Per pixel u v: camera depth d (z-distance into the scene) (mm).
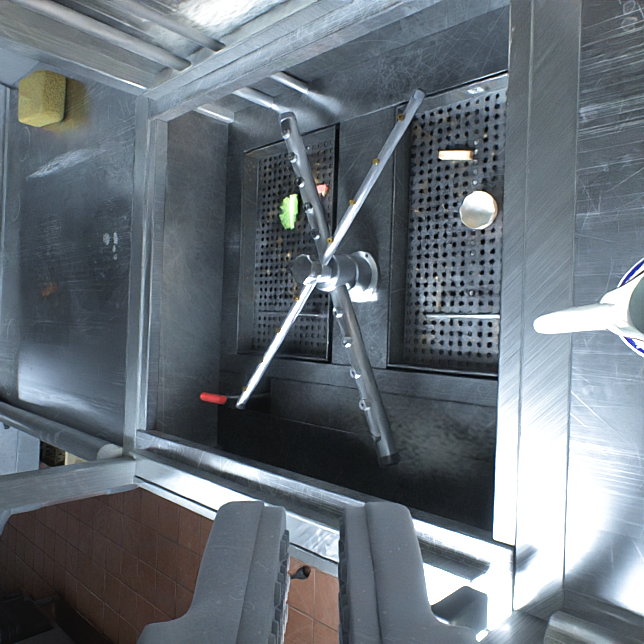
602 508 374
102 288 909
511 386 425
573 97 395
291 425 819
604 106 380
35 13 672
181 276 890
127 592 2608
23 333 1160
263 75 660
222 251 948
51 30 710
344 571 73
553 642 356
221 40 711
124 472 808
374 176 614
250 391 754
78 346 967
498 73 608
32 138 1157
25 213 1173
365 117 737
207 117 919
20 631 2638
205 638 59
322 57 737
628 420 364
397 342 706
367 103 736
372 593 67
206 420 931
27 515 3530
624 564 363
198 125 908
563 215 398
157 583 2425
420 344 698
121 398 852
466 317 617
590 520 379
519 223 424
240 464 645
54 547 3218
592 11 388
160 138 817
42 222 1104
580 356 386
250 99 845
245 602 65
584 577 380
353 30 553
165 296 869
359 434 729
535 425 407
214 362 940
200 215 914
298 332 853
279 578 74
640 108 365
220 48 702
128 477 812
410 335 709
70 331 993
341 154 765
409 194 717
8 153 1262
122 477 805
